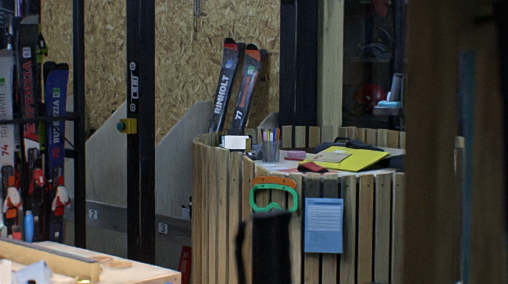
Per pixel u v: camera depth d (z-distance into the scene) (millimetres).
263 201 4737
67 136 7595
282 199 4699
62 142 5241
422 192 1677
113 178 7147
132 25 5470
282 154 5365
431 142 1659
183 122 6706
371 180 4656
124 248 7258
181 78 7023
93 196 7046
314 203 4652
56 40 7836
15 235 4171
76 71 5271
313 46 6398
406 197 1697
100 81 7550
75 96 5290
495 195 1803
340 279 4689
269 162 5084
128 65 5509
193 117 6760
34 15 5306
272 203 4693
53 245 4180
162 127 7173
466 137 2023
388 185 4677
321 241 4649
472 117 2013
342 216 4640
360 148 5036
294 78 6241
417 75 1667
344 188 4649
